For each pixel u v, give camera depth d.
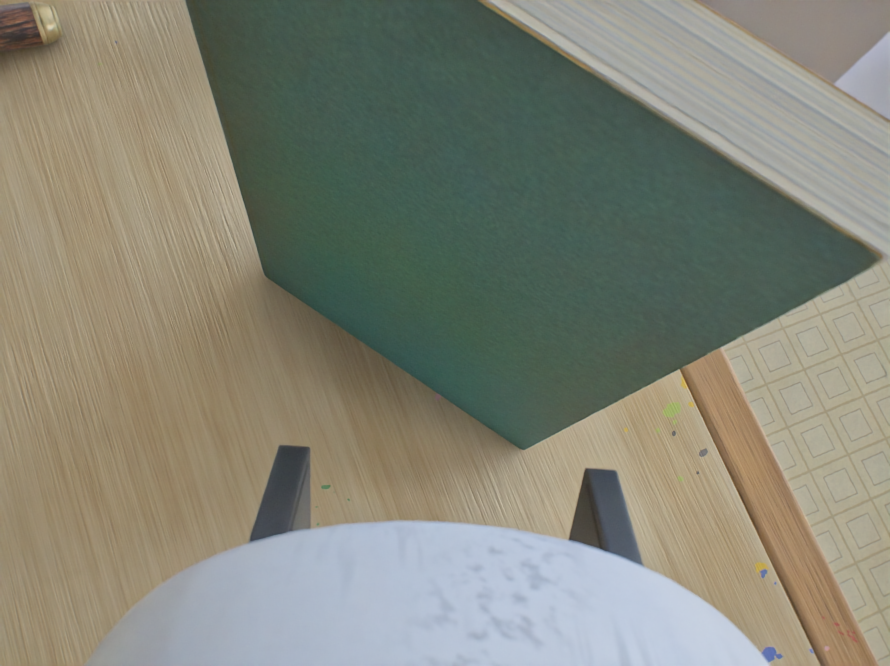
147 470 0.243
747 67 0.091
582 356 0.160
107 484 0.240
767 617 0.255
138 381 0.250
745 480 0.266
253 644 0.060
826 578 0.260
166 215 0.267
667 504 0.261
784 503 0.266
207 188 0.271
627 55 0.090
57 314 0.253
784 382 1.216
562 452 0.261
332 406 0.256
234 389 0.253
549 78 0.094
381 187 0.148
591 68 0.089
